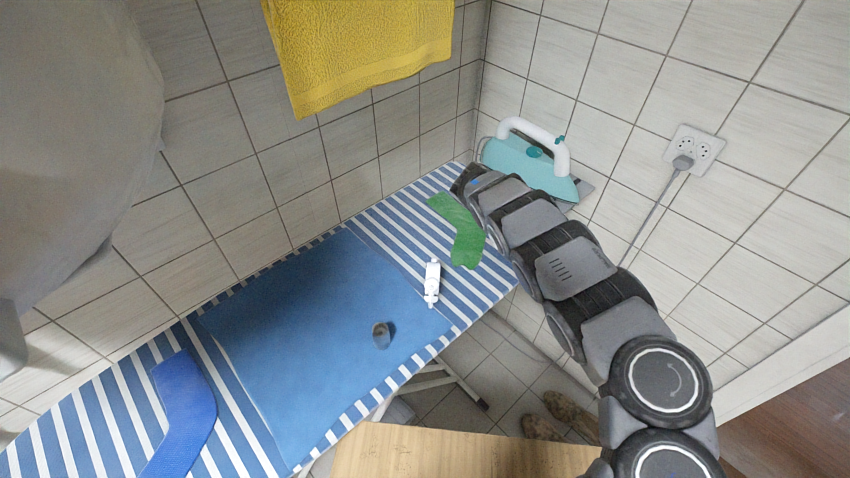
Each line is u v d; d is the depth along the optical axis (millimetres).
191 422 589
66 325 719
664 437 222
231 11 615
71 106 209
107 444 572
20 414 756
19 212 191
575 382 1542
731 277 873
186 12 577
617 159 931
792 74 629
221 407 608
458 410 1469
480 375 1560
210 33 613
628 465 221
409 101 993
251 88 704
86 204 223
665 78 767
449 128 1171
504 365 1589
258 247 926
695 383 230
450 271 788
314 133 851
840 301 740
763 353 908
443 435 617
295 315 718
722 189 793
